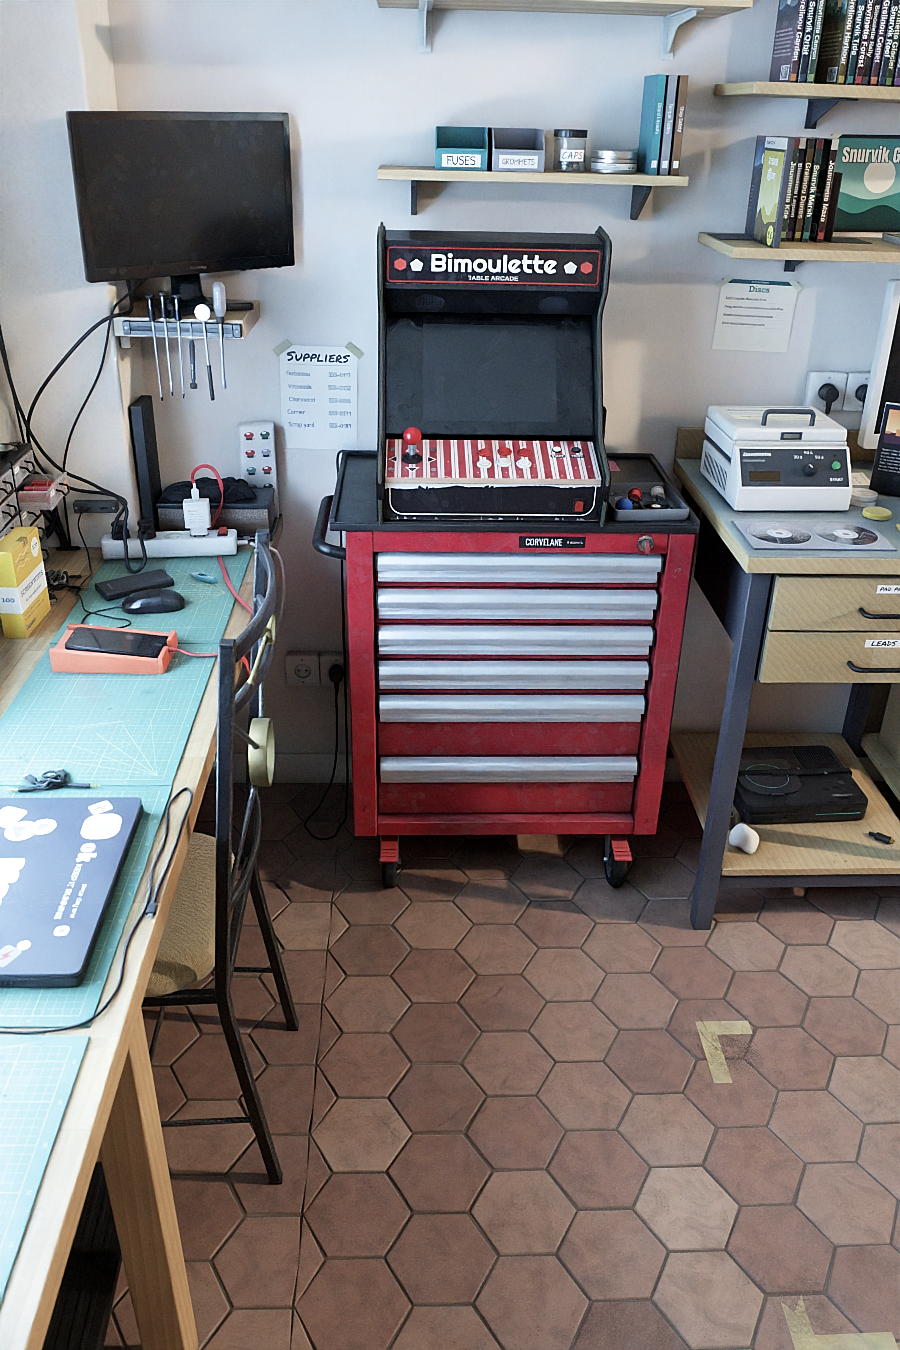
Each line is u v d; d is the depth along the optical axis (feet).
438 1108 6.380
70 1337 4.391
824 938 7.766
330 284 7.518
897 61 6.530
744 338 7.781
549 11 6.701
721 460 7.233
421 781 7.759
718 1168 6.042
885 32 6.461
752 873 7.588
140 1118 4.059
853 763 8.832
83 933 3.948
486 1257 5.541
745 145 7.182
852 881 7.690
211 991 5.260
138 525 7.320
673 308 7.672
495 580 7.042
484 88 6.971
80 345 6.953
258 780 5.169
